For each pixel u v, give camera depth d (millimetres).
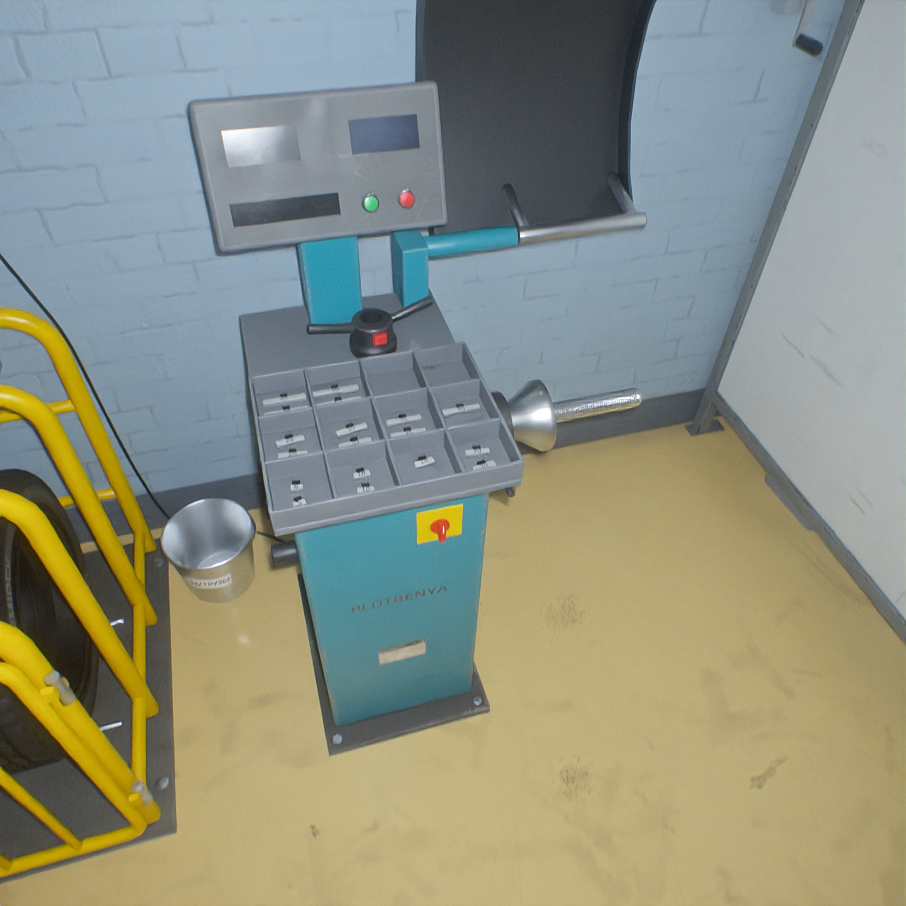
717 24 1522
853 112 1592
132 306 1589
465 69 1351
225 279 1607
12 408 1305
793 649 1870
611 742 1690
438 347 1263
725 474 2294
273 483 1086
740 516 2175
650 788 1620
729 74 1609
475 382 1207
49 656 1648
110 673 1769
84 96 1285
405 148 1161
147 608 1815
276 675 1785
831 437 1842
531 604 1944
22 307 1520
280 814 1563
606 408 1418
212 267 1579
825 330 1793
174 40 1265
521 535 2105
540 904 1458
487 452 1131
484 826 1556
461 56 1331
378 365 1252
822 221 1736
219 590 1863
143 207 1448
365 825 1552
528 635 1879
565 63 1397
